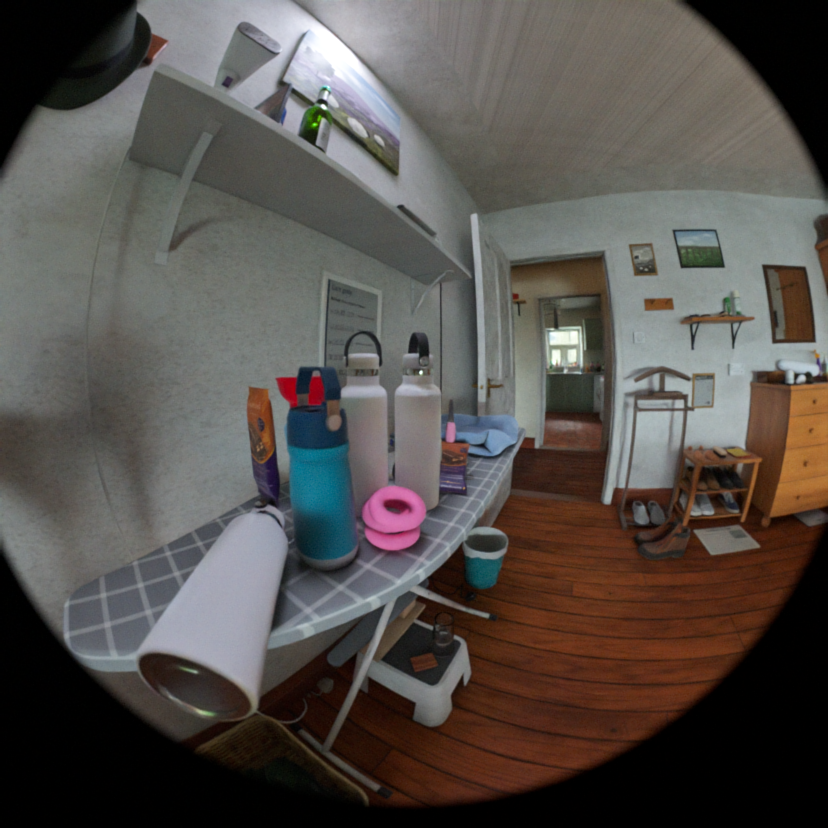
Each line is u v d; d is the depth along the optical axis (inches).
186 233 14.20
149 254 12.07
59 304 7.13
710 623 12.11
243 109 9.37
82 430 8.26
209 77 11.84
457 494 16.95
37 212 4.67
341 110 25.70
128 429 10.96
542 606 30.99
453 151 55.37
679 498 47.40
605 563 37.28
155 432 12.55
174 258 13.69
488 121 44.53
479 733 10.86
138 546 9.66
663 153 38.03
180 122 8.38
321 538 8.98
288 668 16.03
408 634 22.81
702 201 43.60
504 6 17.31
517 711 12.98
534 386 125.60
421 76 33.67
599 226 64.24
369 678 19.88
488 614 30.87
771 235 29.55
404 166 40.60
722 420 42.74
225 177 14.49
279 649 16.17
